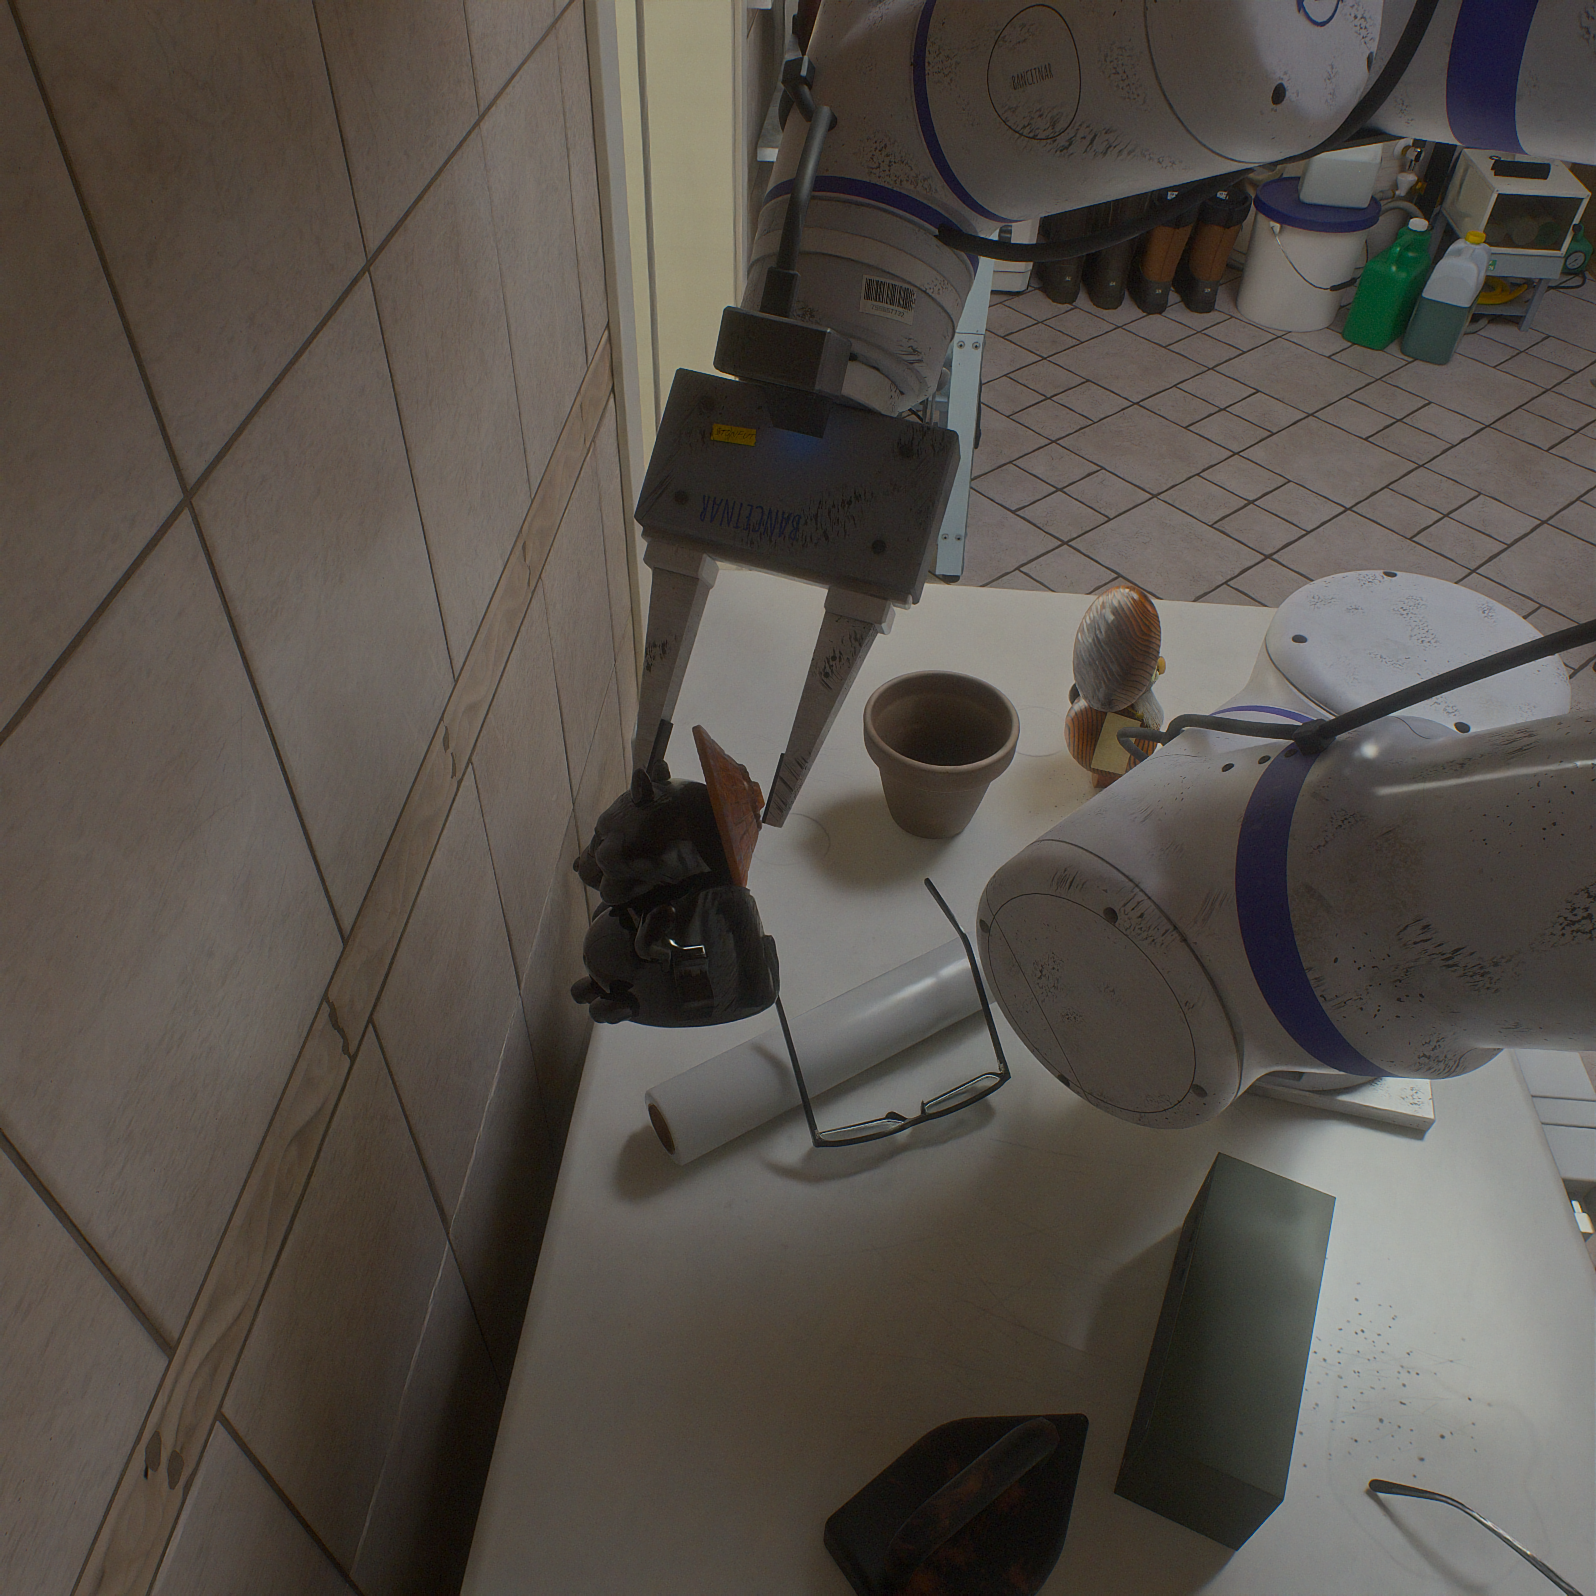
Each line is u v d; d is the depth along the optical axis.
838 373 0.497
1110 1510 0.665
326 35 0.550
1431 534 2.898
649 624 0.575
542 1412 0.692
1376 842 0.510
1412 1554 0.653
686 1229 0.768
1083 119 0.457
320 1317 0.656
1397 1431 0.695
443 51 0.689
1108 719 0.986
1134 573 2.765
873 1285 0.746
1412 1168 0.807
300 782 0.582
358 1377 0.719
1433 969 0.493
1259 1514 0.613
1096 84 0.444
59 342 0.388
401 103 0.637
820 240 0.532
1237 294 3.775
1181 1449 0.608
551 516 1.004
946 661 1.152
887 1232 0.769
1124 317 3.649
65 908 0.413
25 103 0.365
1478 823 0.474
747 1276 0.748
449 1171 0.865
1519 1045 0.503
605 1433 0.685
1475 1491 0.675
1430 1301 0.747
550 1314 0.730
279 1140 0.592
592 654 1.197
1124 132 0.452
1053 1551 0.623
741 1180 0.791
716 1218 0.773
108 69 0.401
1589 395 3.382
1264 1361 0.638
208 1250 0.529
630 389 1.221
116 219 0.411
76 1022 0.424
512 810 0.955
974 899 0.955
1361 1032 0.523
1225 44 0.408
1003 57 0.467
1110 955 0.600
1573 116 0.472
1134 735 0.807
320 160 0.553
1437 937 0.487
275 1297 0.599
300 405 0.552
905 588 0.551
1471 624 0.711
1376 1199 0.792
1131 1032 0.615
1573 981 0.450
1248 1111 0.833
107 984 0.440
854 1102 0.831
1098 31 0.434
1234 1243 0.681
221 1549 0.563
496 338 0.824
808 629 1.181
